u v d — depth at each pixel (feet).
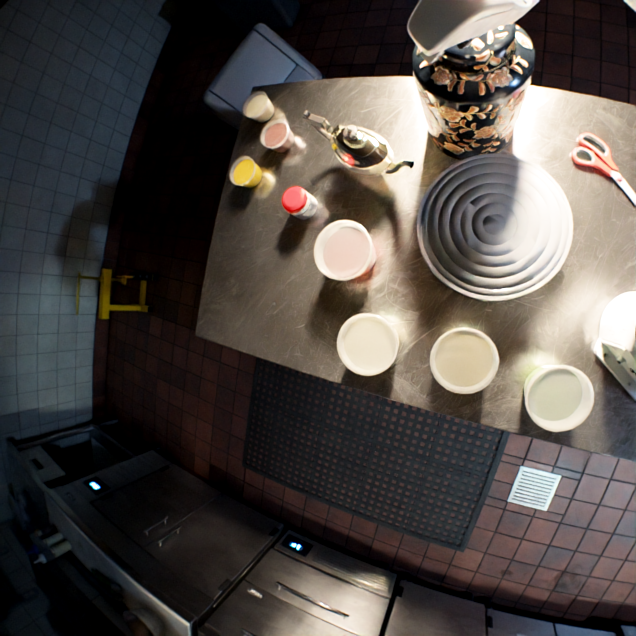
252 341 2.395
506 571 4.587
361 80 2.062
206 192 6.188
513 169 1.587
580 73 3.959
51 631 3.229
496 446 4.645
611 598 3.989
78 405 6.817
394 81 1.989
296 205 2.021
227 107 2.880
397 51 4.852
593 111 1.608
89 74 4.908
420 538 5.021
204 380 6.328
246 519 5.217
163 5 5.637
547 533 4.383
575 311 1.720
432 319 1.982
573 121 1.654
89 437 7.218
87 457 7.185
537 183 1.553
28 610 3.337
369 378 2.119
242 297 2.411
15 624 2.952
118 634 2.928
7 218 4.412
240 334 2.428
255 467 5.998
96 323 7.007
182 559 3.899
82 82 4.849
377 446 5.216
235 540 4.634
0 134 3.758
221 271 2.471
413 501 5.056
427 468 4.955
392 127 2.009
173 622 2.972
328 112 2.148
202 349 6.310
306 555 4.785
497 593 4.628
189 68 6.416
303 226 2.231
